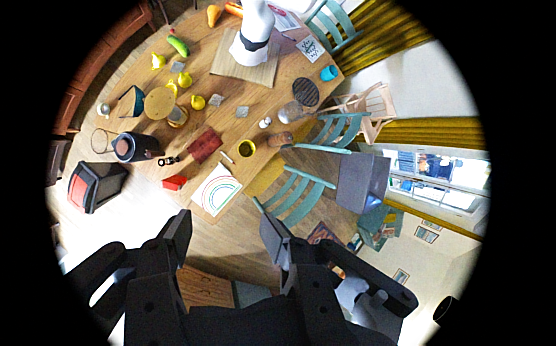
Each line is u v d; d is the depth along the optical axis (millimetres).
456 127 344
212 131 457
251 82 453
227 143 498
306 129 930
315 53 490
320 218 1908
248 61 385
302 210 607
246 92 461
